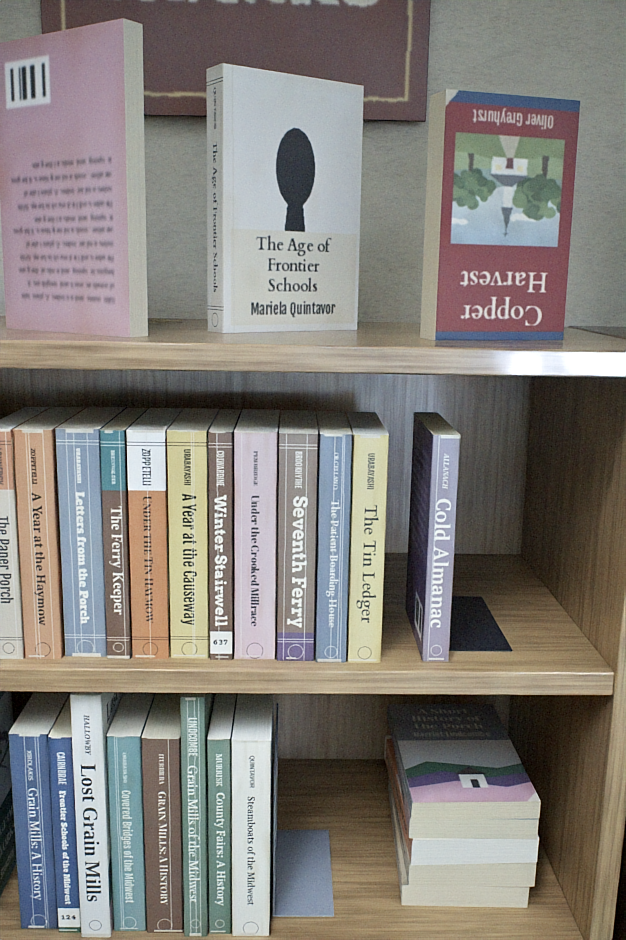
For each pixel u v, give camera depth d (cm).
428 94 86.6
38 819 71.3
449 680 67.2
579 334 77.4
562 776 80.0
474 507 94.6
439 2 84.9
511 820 75.3
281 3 83.1
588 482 74.2
